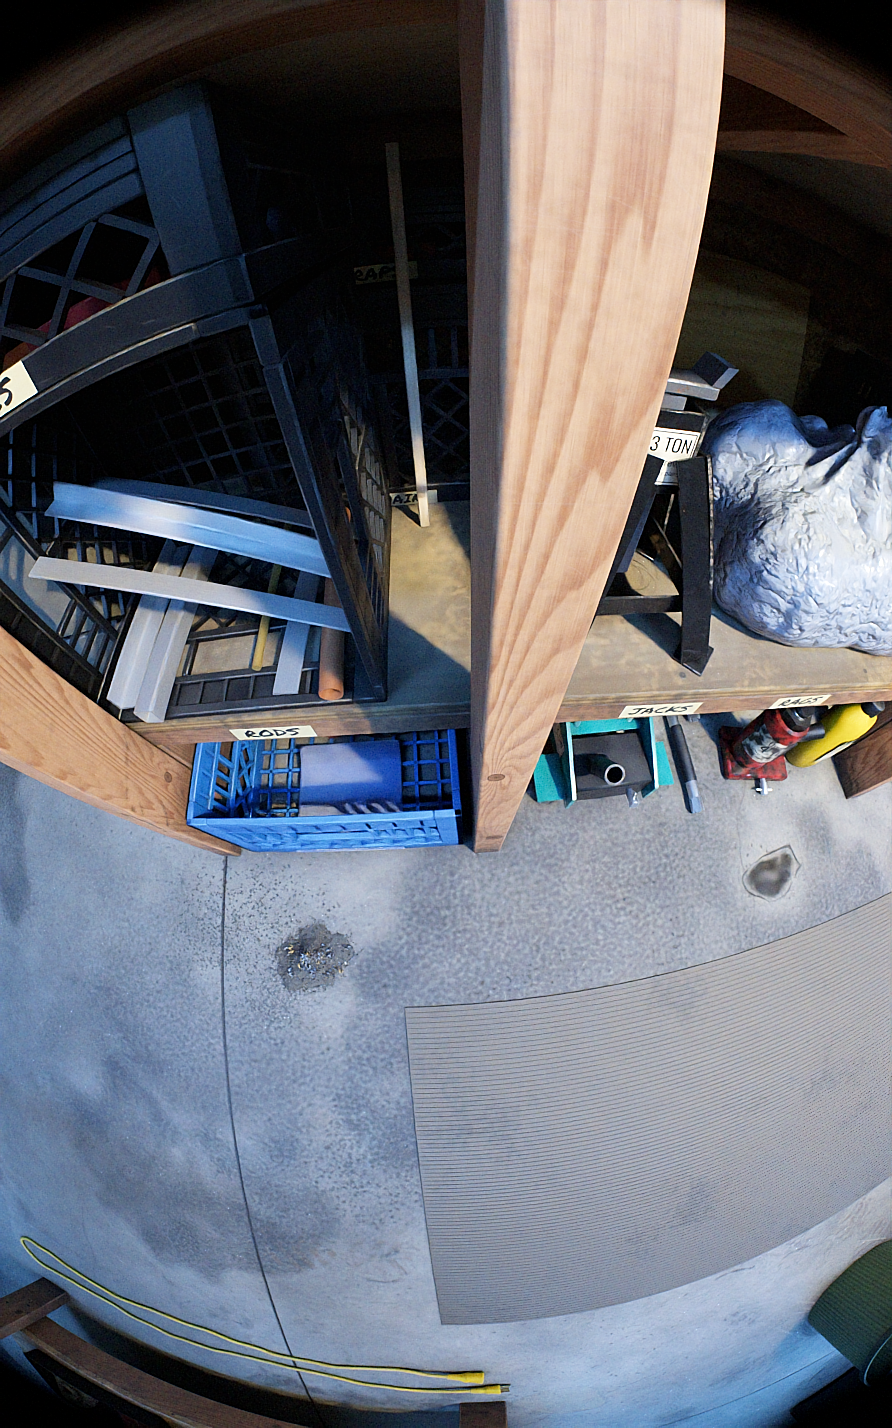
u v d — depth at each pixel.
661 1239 0.314
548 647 0.166
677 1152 0.398
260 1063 0.492
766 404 0.310
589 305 0.057
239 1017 0.524
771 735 0.552
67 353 0.096
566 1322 0.232
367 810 0.647
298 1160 0.419
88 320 0.088
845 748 0.632
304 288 0.144
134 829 0.654
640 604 0.368
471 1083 0.481
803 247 0.301
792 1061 0.437
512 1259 0.325
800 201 0.206
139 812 0.405
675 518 0.513
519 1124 0.448
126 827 0.655
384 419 0.413
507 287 0.055
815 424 0.318
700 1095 0.440
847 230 0.211
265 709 0.400
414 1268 0.320
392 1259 0.329
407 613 0.448
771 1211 0.295
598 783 0.580
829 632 0.357
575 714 0.433
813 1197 0.285
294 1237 0.342
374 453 0.393
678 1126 0.420
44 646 0.309
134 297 0.087
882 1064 0.388
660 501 0.391
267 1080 0.480
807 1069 0.425
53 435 0.272
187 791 0.508
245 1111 0.453
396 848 0.622
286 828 0.487
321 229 0.153
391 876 0.621
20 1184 0.262
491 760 0.275
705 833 0.625
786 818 0.623
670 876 0.600
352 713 0.407
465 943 0.575
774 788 0.648
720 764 0.673
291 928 0.587
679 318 0.057
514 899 0.600
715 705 0.430
